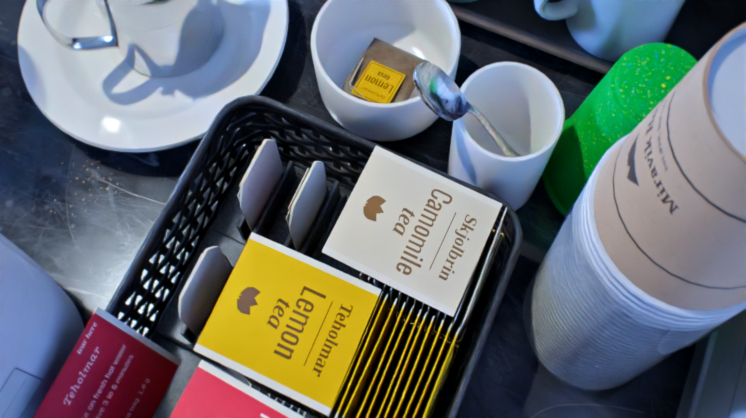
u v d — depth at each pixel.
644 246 0.275
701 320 0.294
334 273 0.383
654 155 0.254
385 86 0.485
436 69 0.400
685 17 0.519
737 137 0.224
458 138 0.420
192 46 0.490
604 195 0.295
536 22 0.522
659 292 0.287
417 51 0.511
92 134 0.479
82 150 0.504
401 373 0.365
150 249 0.415
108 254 0.476
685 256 0.262
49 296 0.399
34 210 0.489
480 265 0.436
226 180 0.476
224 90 0.492
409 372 0.388
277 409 0.359
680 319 0.295
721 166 0.224
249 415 0.357
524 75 0.427
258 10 0.514
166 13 0.455
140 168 0.498
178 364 0.444
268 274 0.382
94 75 0.511
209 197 0.460
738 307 0.290
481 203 0.394
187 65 0.501
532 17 0.523
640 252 0.279
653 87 0.387
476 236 0.387
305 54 0.525
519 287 0.459
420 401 0.360
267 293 0.379
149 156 0.501
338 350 0.368
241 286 0.382
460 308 0.385
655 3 0.455
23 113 0.516
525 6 0.527
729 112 0.227
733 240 0.243
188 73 0.509
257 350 0.368
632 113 0.385
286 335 0.370
